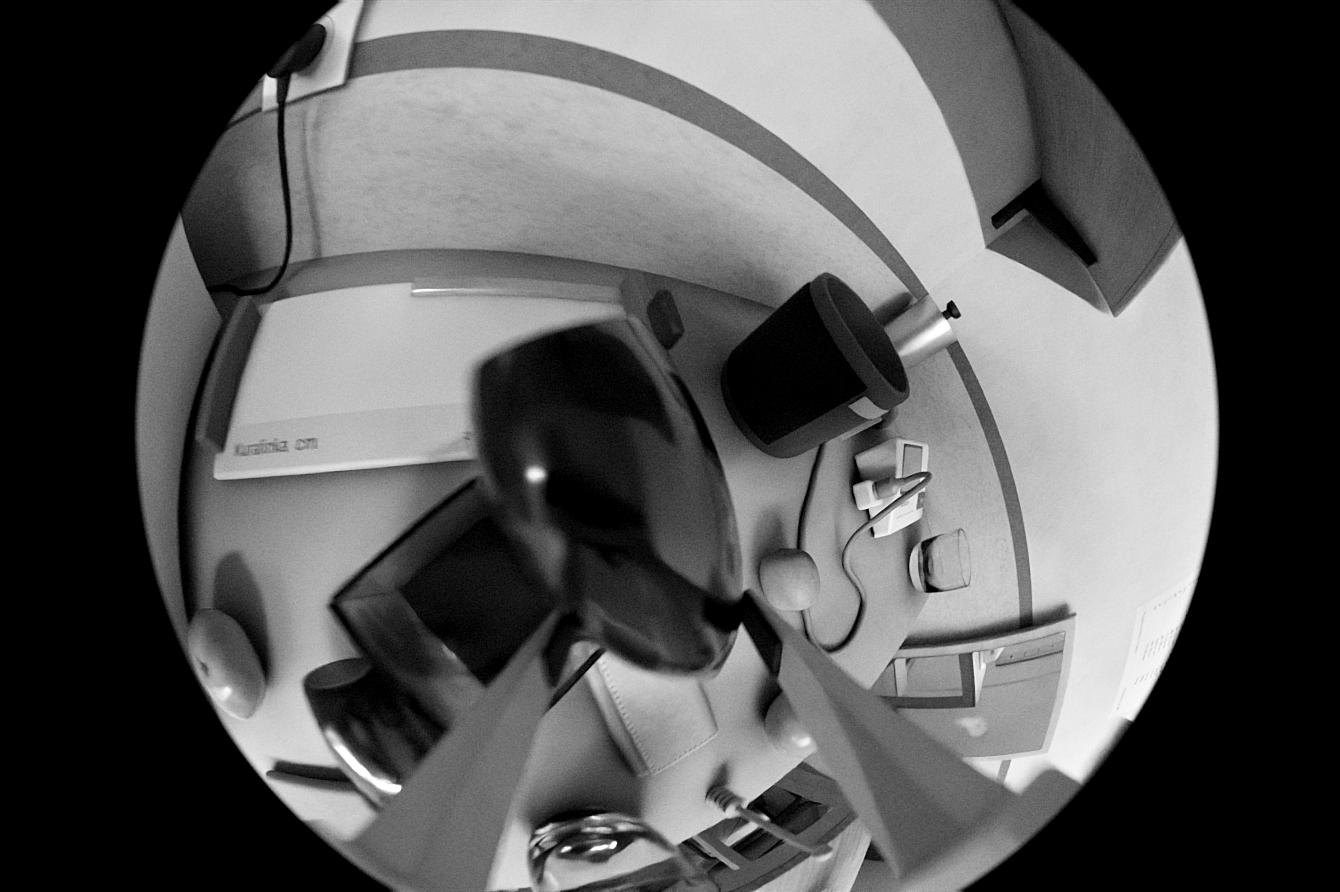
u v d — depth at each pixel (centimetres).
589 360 5.1
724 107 15.2
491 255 22.0
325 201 8.8
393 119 7.4
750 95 14.2
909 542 38.4
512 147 14.5
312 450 9.3
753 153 19.6
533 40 7.2
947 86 8.6
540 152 15.7
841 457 35.5
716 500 6.5
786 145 18.9
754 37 9.2
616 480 5.0
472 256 20.9
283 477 8.1
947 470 44.2
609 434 5.0
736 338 33.8
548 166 17.1
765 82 13.0
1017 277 27.9
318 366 10.6
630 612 5.2
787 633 6.1
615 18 7.1
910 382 50.4
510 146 14.3
